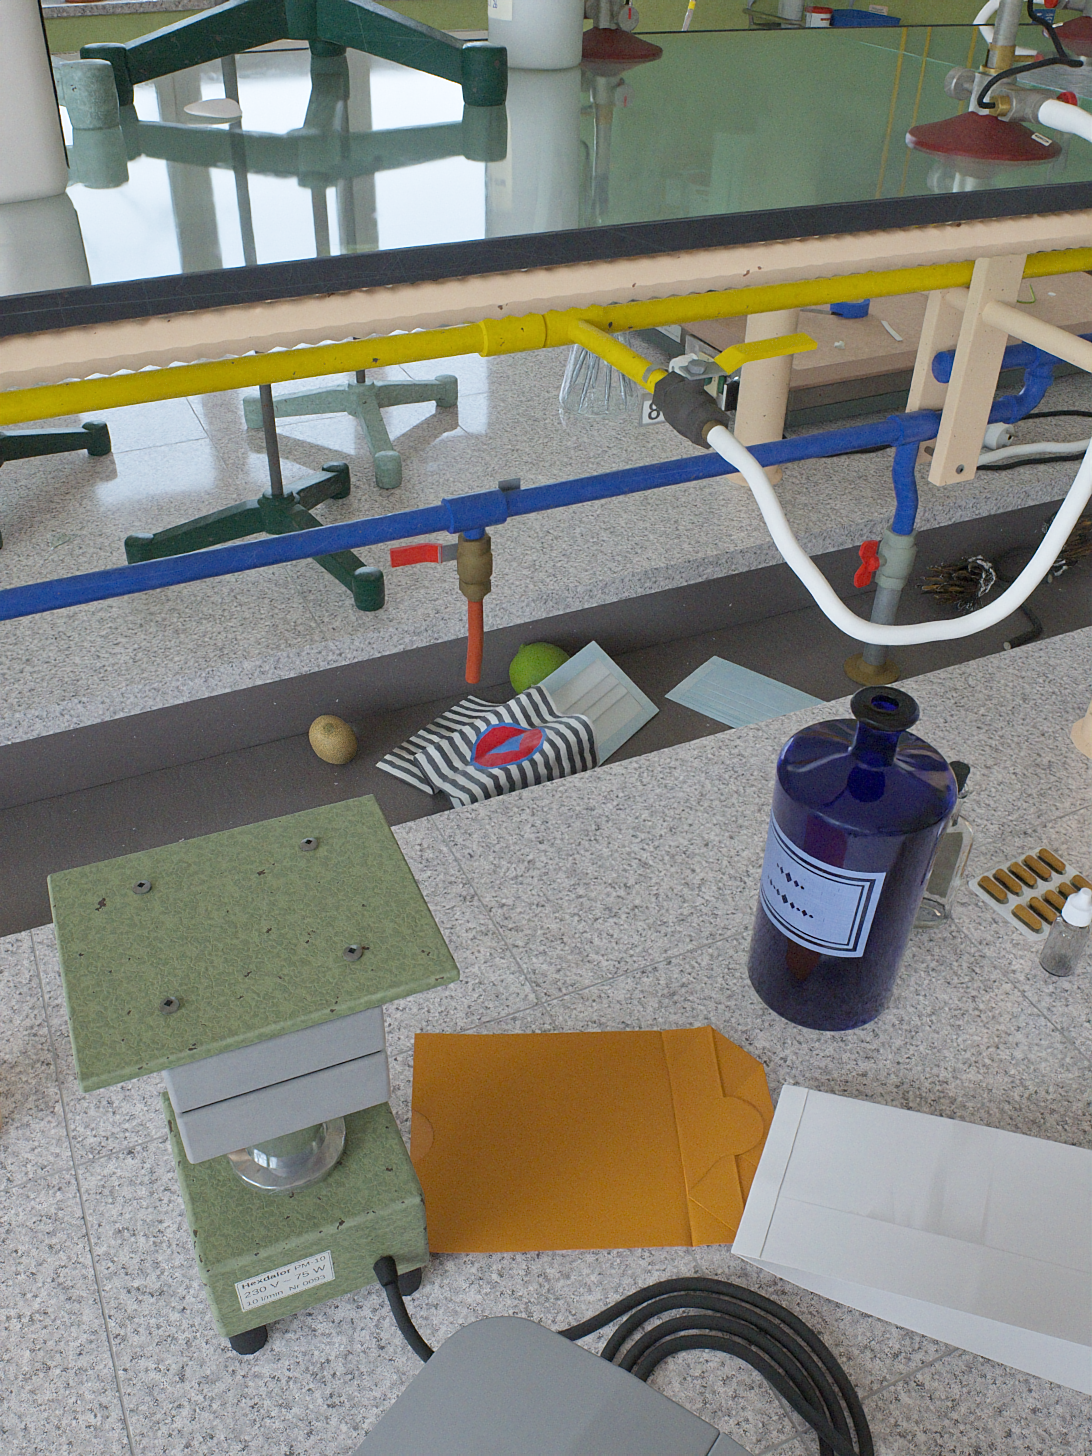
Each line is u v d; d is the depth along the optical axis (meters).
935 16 6.070
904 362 1.531
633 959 0.831
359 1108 0.539
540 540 1.303
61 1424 0.579
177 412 1.560
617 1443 0.363
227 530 1.225
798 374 1.487
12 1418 0.580
